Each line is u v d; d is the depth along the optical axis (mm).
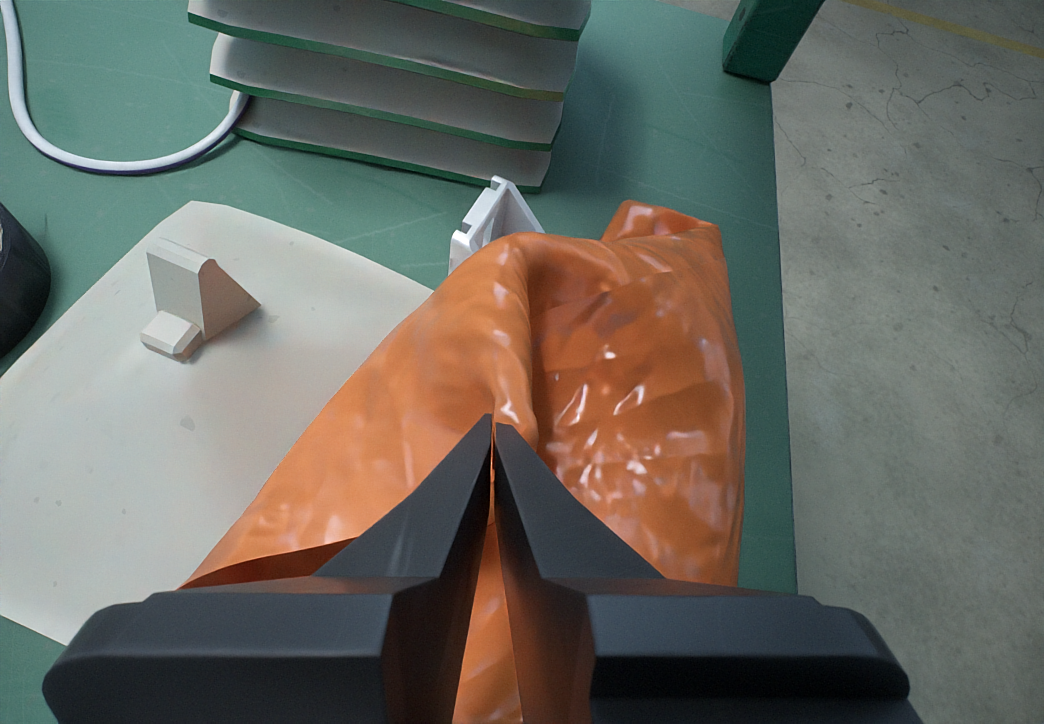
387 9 230
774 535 223
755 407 250
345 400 172
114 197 250
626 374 188
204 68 297
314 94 252
